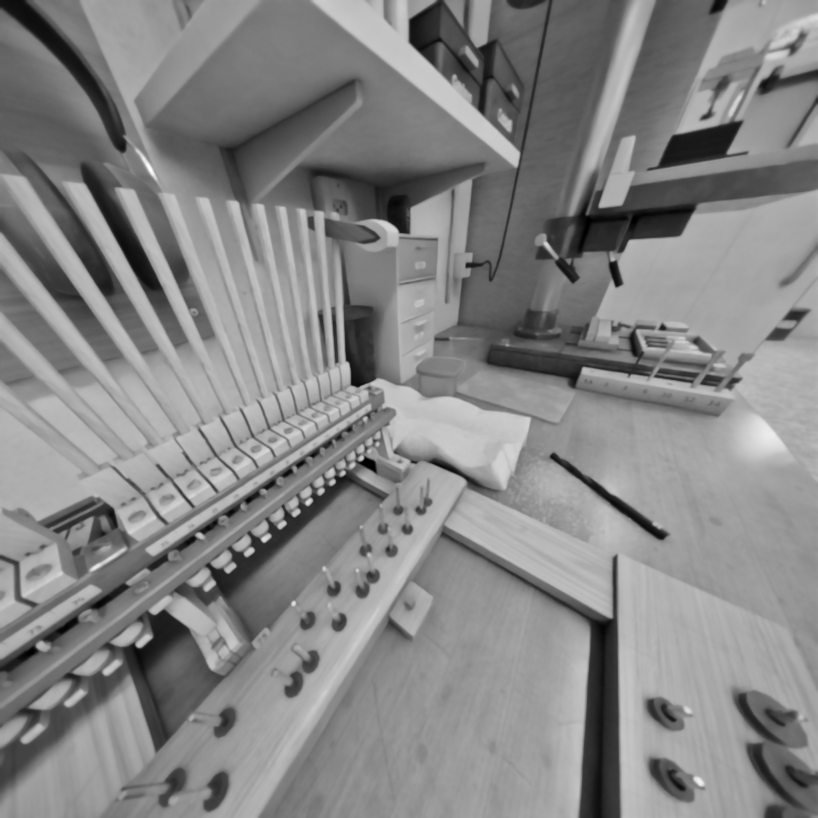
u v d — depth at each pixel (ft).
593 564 0.708
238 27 0.507
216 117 0.806
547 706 0.531
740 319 5.516
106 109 0.662
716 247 5.233
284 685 0.499
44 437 0.326
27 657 0.404
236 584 0.764
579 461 1.136
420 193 1.587
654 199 1.274
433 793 0.452
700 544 0.800
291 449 0.596
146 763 0.457
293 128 0.834
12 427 0.845
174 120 0.809
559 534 0.786
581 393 1.664
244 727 0.456
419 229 2.227
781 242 4.783
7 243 0.248
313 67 0.621
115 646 0.427
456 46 0.866
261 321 0.485
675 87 1.759
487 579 0.743
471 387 1.777
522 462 1.147
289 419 0.648
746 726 0.450
